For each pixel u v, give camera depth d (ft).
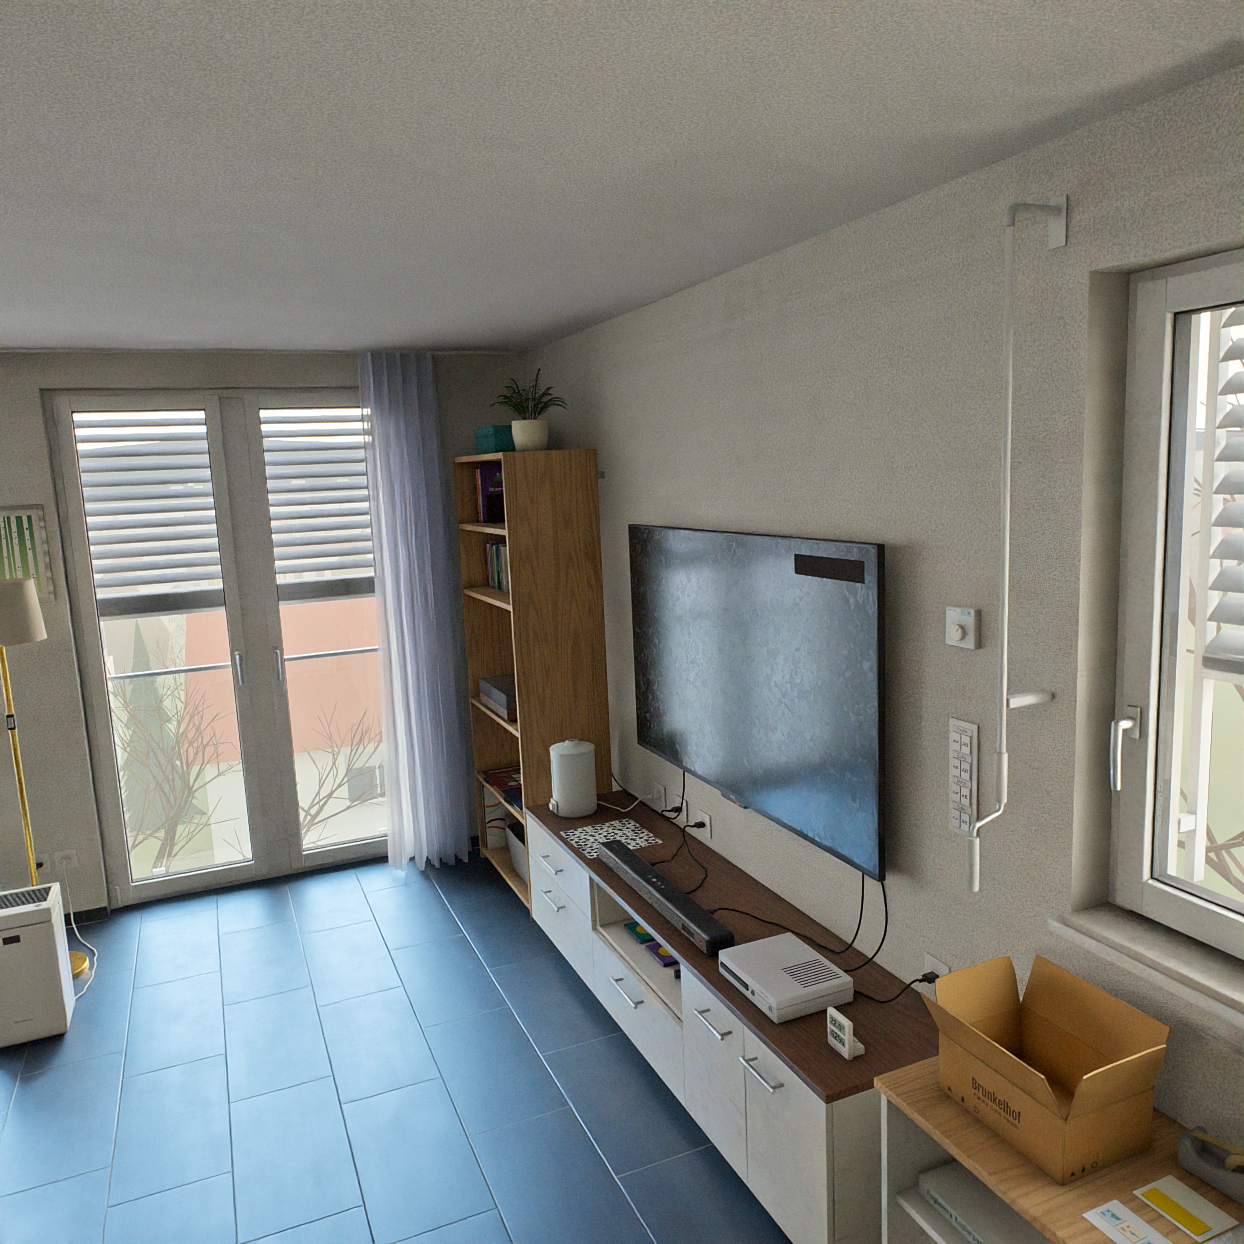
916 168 6.450
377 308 10.794
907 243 7.254
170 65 4.377
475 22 4.093
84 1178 8.770
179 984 12.131
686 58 4.549
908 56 4.639
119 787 14.249
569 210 7.103
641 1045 9.901
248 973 12.328
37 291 9.092
